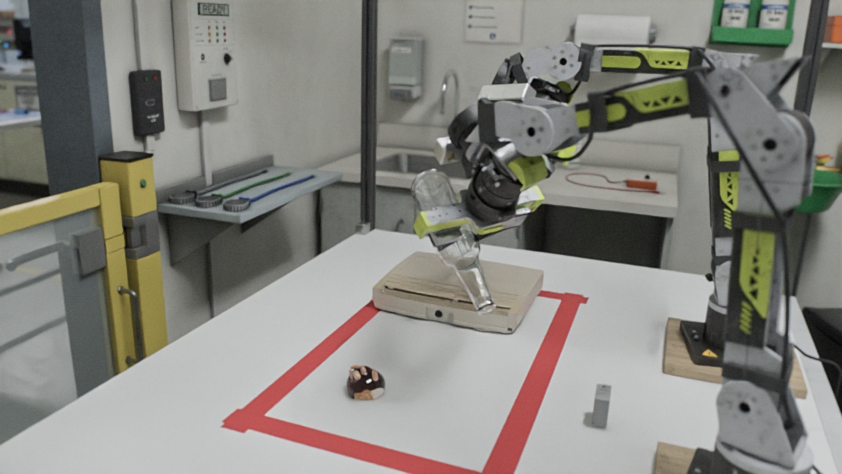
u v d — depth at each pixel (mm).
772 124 603
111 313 1386
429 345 1125
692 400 973
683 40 2213
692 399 976
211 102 1636
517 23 2378
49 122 1390
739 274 650
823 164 1976
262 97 1936
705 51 1021
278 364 1047
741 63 958
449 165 2467
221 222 1561
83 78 1329
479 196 848
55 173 1421
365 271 1454
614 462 828
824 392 1007
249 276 1988
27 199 5177
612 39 2155
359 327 1184
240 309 1244
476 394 977
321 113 2282
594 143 2385
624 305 1310
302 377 1010
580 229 2496
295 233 2216
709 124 1039
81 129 1365
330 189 2241
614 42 2156
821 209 1927
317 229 2360
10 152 5139
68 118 1369
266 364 1046
